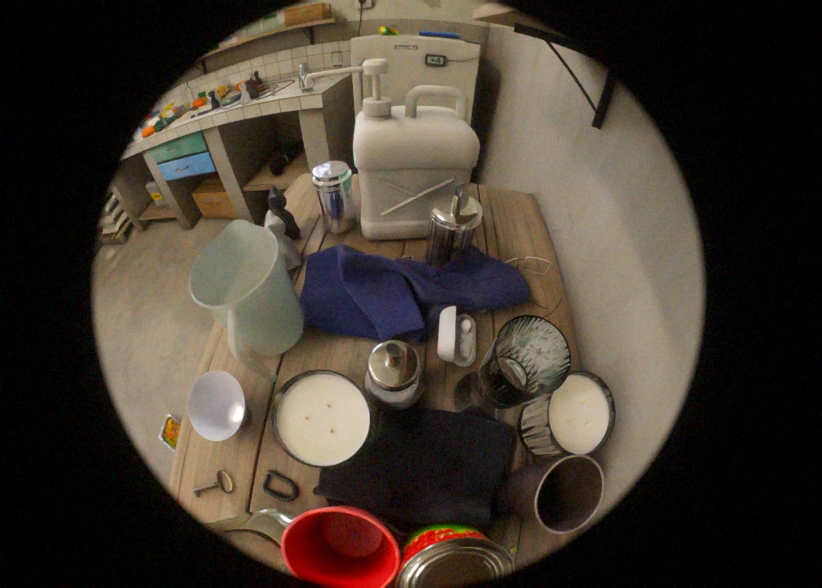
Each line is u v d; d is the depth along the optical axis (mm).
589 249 366
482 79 1173
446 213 344
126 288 1350
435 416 309
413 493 241
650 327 215
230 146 1159
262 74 1188
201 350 1135
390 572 148
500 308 415
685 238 163
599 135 304
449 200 360
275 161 1423
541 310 413
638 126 208
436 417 308
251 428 302
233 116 930
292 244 427
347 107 1261
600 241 334
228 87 1229
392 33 747
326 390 267
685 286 164
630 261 262
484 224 527
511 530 226
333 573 163
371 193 404
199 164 1182
